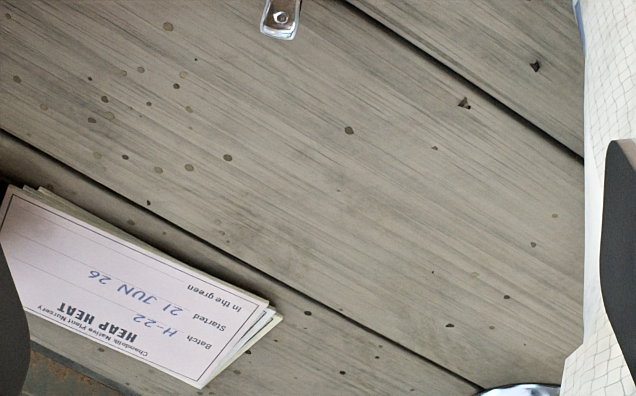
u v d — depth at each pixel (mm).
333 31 317
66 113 364
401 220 377
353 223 383
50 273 429
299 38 321
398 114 338
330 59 326
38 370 636
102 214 404
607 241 100
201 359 459
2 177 397
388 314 421
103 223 405
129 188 389
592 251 183
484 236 376
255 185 376
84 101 358
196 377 471
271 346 454
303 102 341
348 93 335
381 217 378
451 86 326
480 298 404
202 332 442
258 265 411
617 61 197
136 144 370
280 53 327
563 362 428
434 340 430
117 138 369
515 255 381
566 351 421
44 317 456
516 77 318
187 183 381
